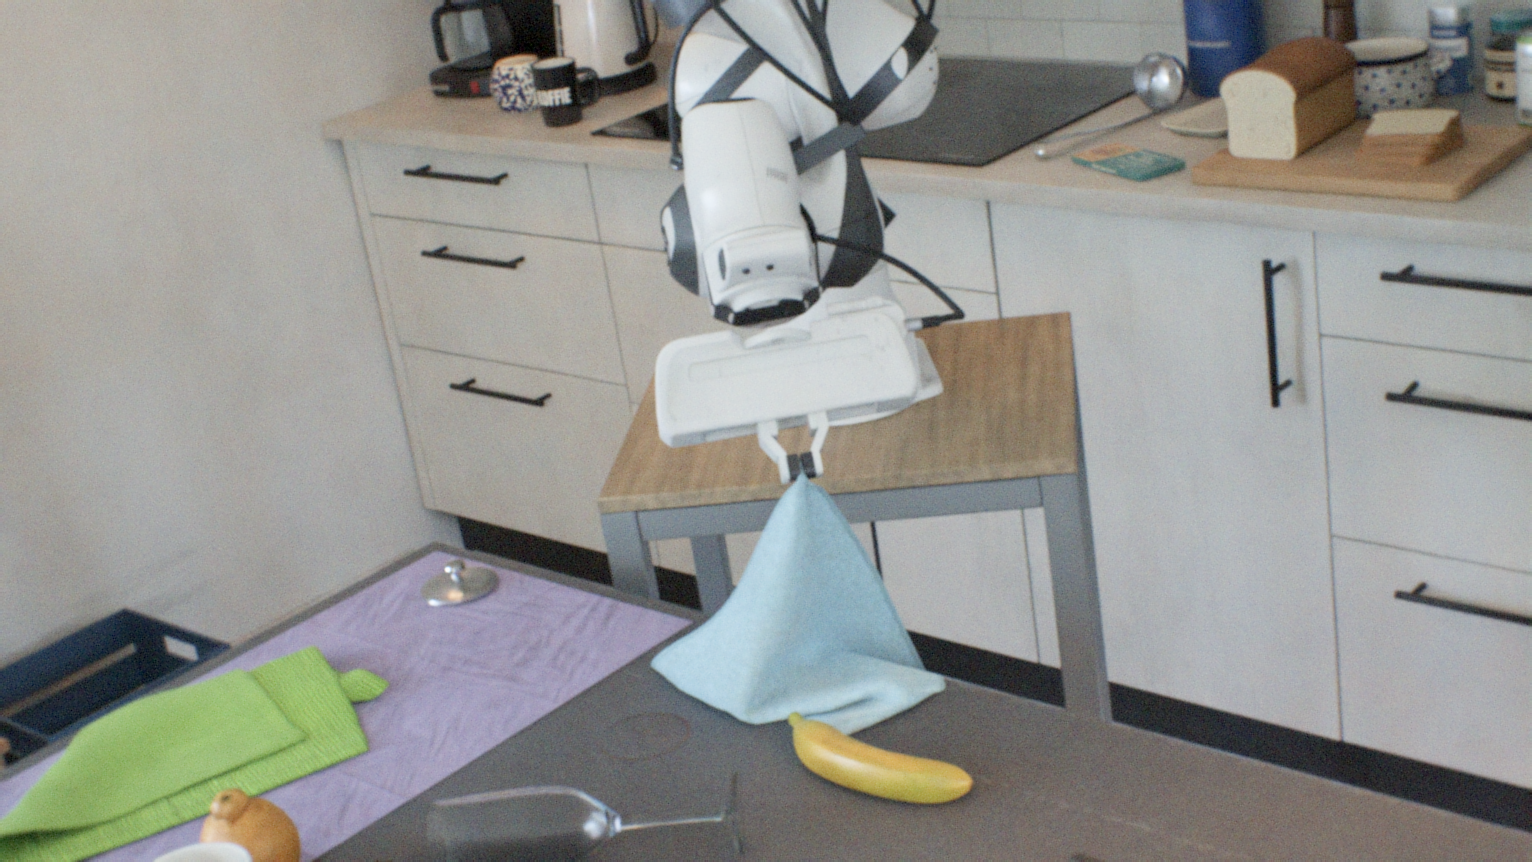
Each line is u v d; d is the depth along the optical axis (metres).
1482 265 2.621
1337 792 1.510
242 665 1.934
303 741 1.780
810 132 1.832
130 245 3.713
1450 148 2.767
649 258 3.578
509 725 1.764
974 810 1.554
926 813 1.559
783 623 1.704
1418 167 2.722
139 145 3.699
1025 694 3.495
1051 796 1.556
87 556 3.739
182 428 3.843
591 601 1.955
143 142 3.703
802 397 1.690
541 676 1.835
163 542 3.848
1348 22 3.152
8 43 3.497
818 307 2.128
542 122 3.713
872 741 1.662
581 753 1.707
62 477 3.681
